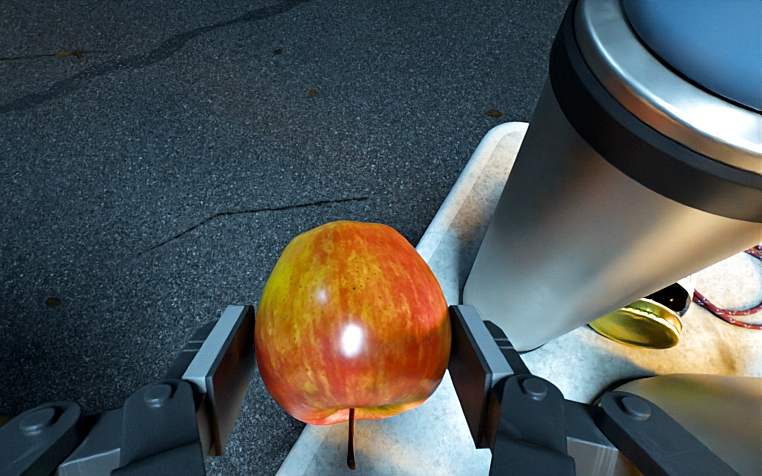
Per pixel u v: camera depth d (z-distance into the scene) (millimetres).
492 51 1673
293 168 1404
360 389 96
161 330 1144
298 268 108
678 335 324
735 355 376
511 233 225
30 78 1648
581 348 382
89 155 1450
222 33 1760
